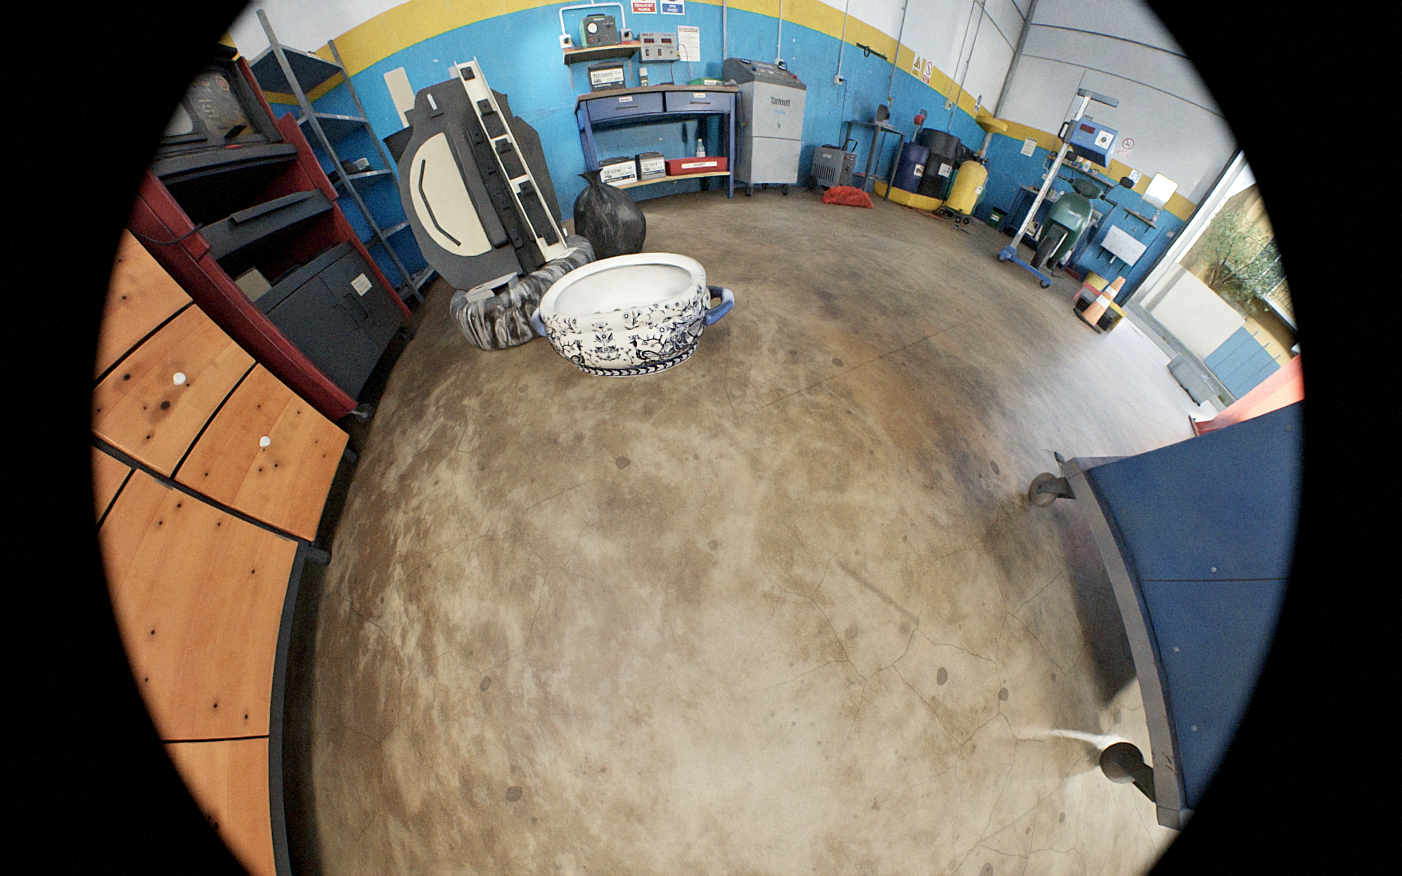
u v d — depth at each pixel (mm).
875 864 137
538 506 491
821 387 629
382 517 470
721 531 455
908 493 464
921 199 2399
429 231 574
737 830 199
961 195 2078
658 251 1185
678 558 433
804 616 368
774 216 1549
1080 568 297
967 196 2033
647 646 357
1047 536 358
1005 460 478
